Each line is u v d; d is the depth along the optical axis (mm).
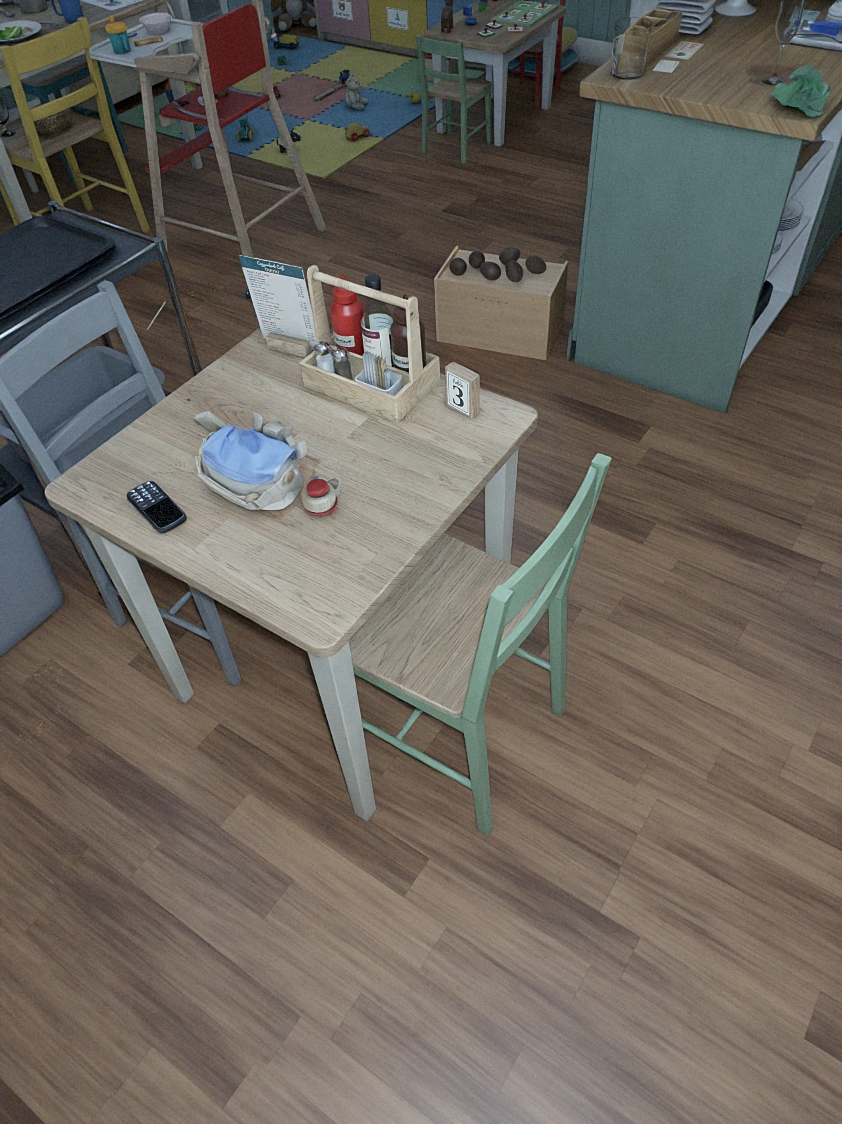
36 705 2172
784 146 2171
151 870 1872
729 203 2343
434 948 1735
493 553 1956
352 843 1890
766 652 2171
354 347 1750
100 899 1835
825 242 3141
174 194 4046
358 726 1639
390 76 4880
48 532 2583
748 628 2223
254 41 3129
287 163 4188
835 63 2328
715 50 2436
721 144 2255
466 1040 1623
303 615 1373
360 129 4316
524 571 1298
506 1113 1542
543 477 2638
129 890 1845
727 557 2387
